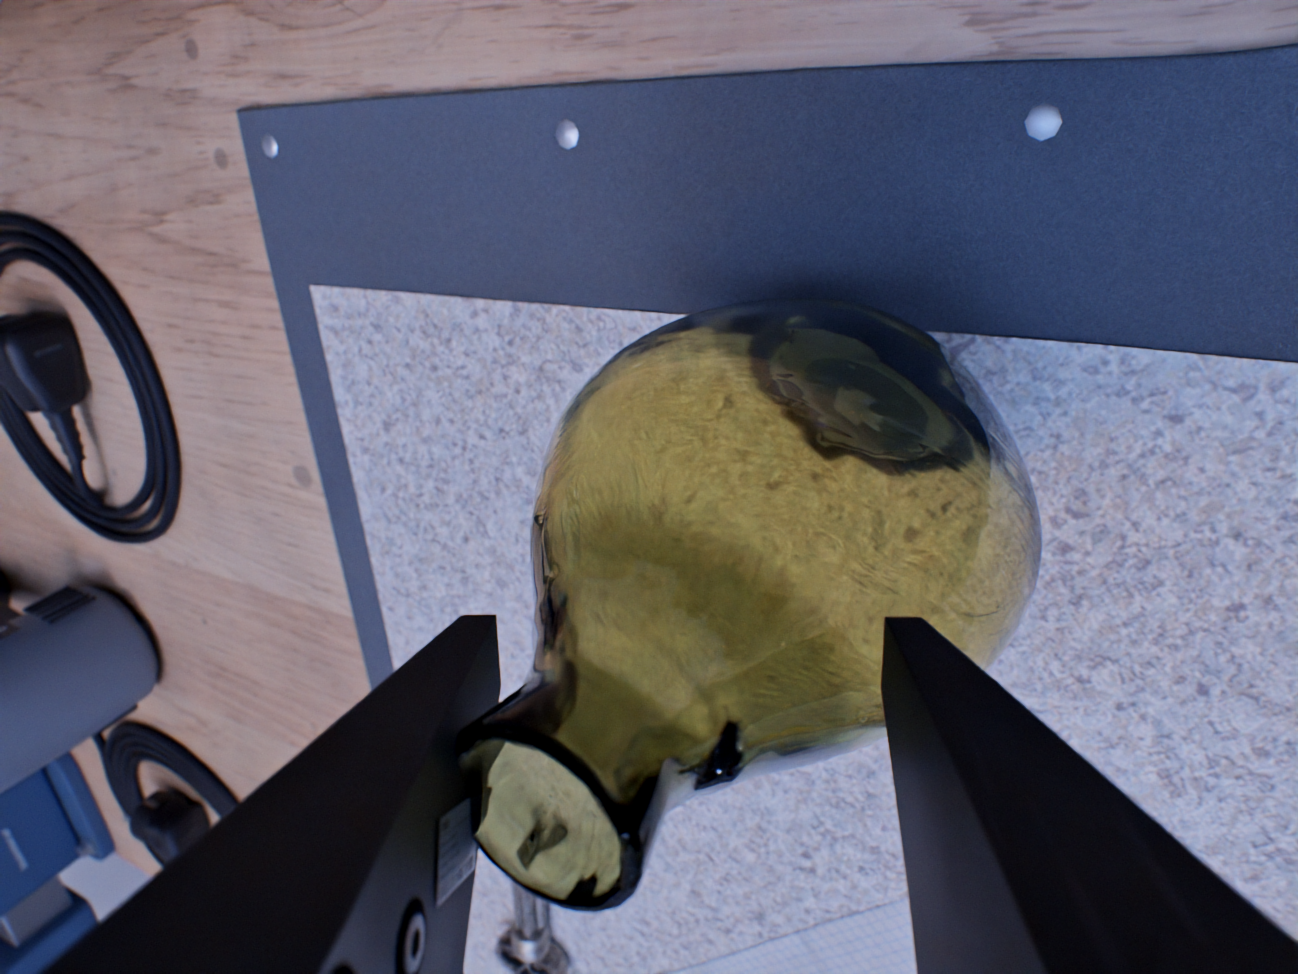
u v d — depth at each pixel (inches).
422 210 10.73
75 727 18.01
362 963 2.72
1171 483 7.84
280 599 16.39
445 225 10.65
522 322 10.66
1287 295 6.84
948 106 7.49
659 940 14.72
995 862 2.79
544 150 9.57
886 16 7.56
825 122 8.04
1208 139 6.67
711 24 8.31
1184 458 7.70
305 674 17.10
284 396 13.81
